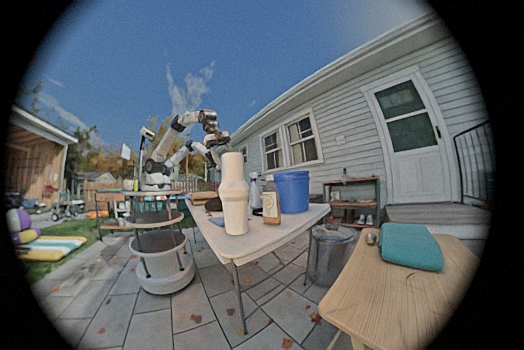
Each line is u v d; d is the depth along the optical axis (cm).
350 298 10.3
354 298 9.9
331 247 59.4
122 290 37.3
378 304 6.3
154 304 39.1
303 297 53.4
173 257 84.9
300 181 60.0
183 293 58.1
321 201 200.1
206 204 82.5
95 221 137.9
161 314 33.7
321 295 50.1
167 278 55.3
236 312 47.1
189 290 63.0
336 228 71.3
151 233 86.1
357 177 148.1
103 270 44.1
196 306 48.3
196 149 108.1
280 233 37.3
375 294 8.3
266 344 24.2
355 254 22.1
